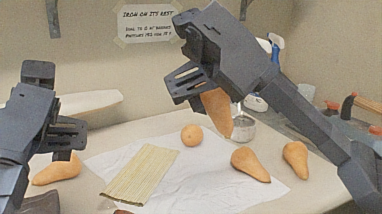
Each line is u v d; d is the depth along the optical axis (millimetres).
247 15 1300
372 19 1127
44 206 743
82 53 1032
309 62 1382
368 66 1170
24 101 393
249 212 783
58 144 527
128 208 781
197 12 544
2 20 894
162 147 1005
